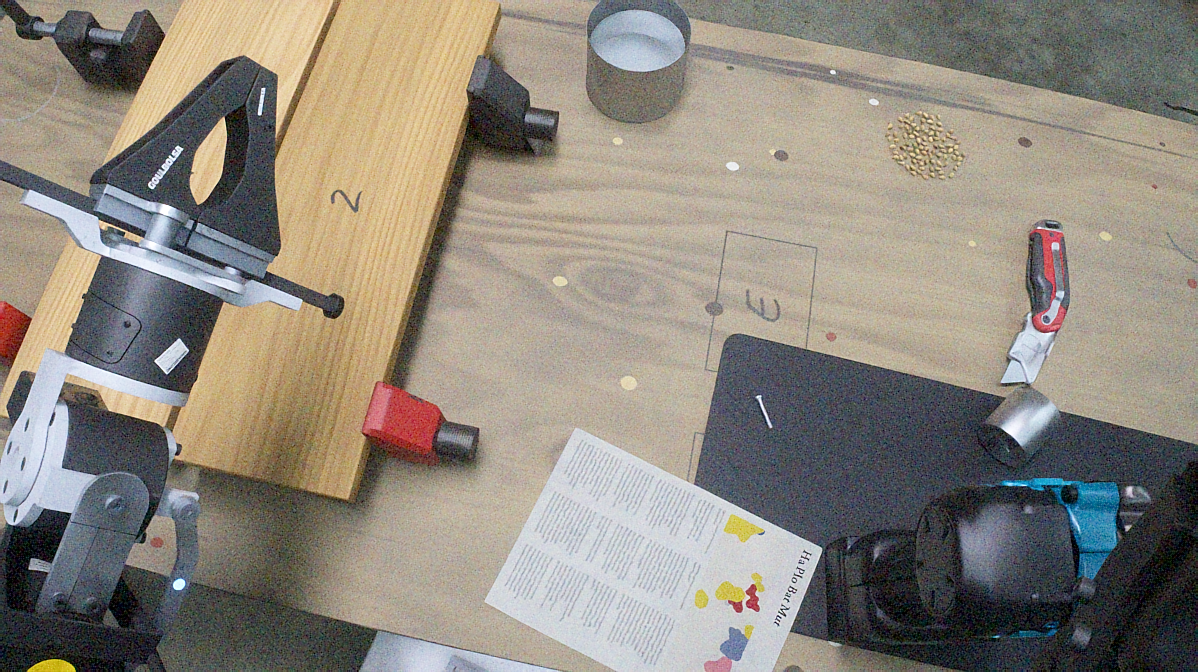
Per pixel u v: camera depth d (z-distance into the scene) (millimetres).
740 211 720
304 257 623
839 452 642
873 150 745
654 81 698
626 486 633
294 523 620
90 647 318
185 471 633
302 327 603
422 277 694
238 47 696
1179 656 200
